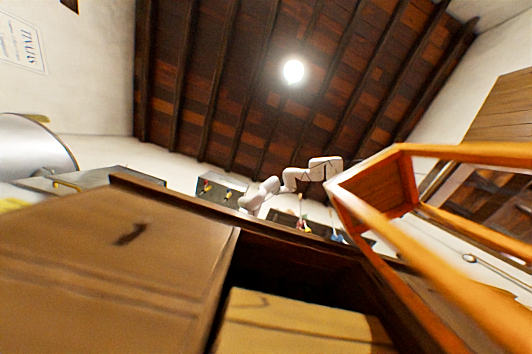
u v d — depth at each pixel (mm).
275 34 1755
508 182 2364
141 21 1681
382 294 372
